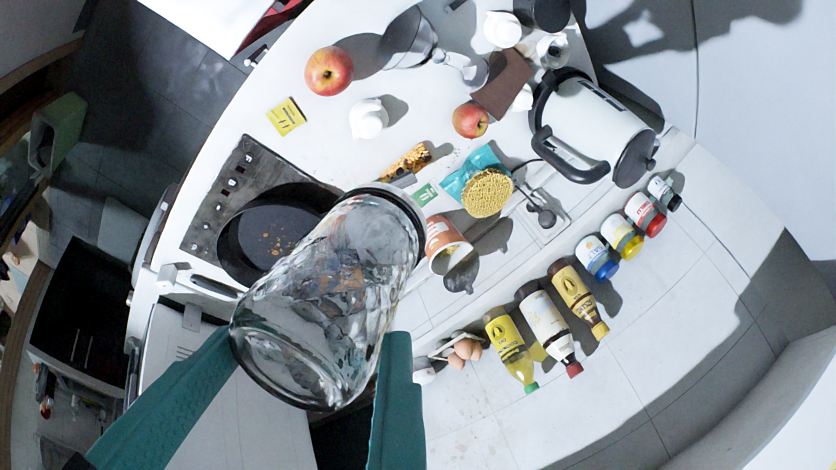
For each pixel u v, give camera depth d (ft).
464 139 1.750
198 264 1.713
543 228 1.908
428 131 1.642
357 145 1.567
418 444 0.196
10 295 2.554
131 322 1.901
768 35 0.324
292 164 1.512
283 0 2.816
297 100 1.294
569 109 1.462
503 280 1.961
